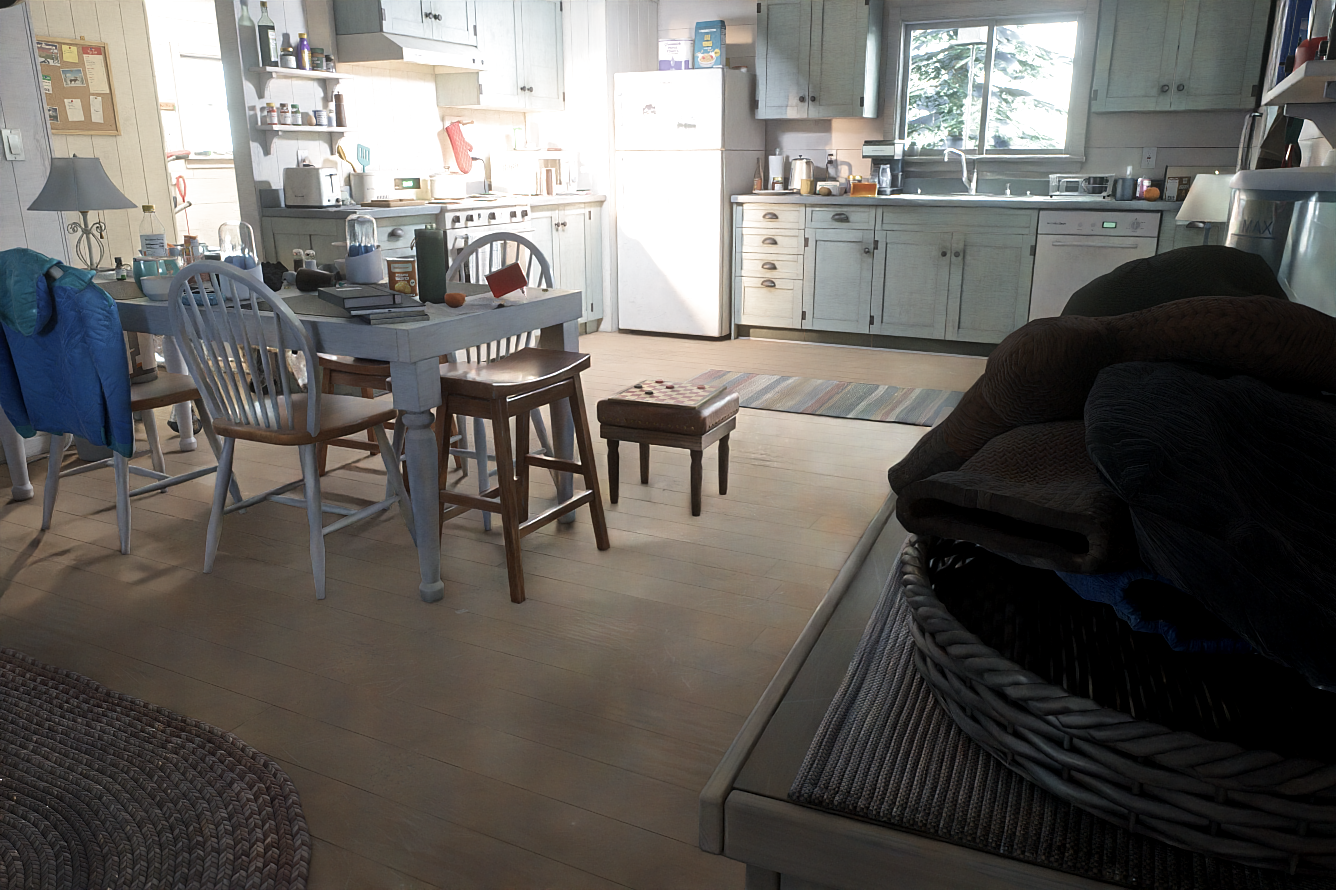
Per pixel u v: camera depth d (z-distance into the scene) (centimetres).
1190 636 44.9
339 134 510.7
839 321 608.3
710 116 596.4
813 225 600.6
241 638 245.4
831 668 53.8
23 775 189.8
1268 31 523.6
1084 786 41.6
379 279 324.1
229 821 176.9
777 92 619.0
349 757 196.6
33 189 384.4
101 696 217.5
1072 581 48.7
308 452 265.1
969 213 557.9
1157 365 48.4
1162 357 49.8
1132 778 38.7
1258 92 532.4
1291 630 34.4
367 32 498.7
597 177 647.0
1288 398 44.4
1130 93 532.3
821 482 361.5
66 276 275.3
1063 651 53.0
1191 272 58.2
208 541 281.9
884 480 363.4
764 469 376.7
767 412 460.5
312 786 187.5
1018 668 42.5
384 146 548.9
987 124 607.7
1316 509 41.9
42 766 192.6
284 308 245.7
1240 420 42.6
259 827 174.9
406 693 220.0
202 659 235.2
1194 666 51.4
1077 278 540.0
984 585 61.1
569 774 190.9
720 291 624.7
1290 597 35.0
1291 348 46.1
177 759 194.7
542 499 344.4
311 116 489.3
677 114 605.5
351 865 166.6
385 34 496.1
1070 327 50.1
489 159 632.6
